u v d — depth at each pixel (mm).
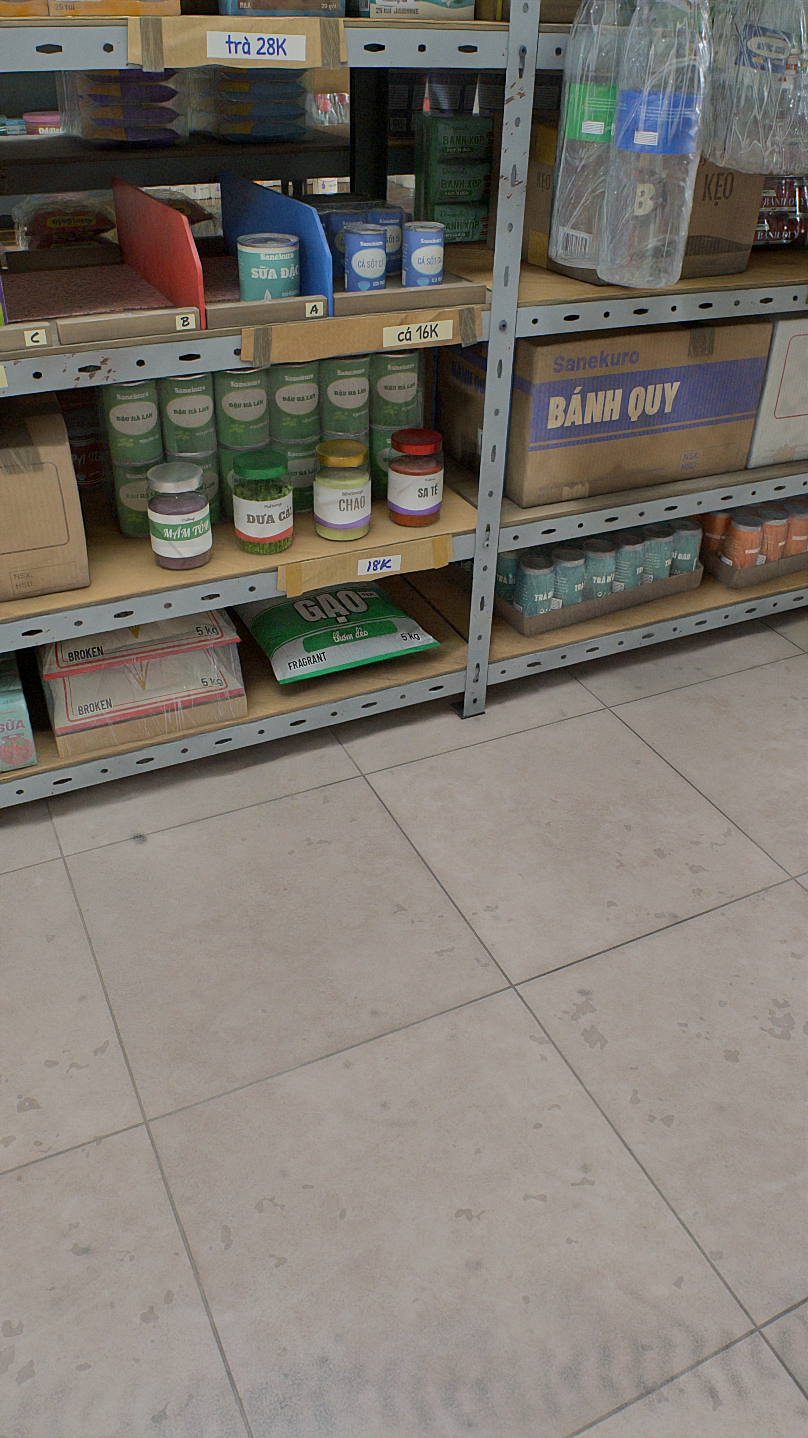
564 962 1293
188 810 1511
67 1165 1048
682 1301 950
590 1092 1138
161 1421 854
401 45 1127
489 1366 900
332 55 1099
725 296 1503
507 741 1671
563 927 1342
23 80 2609
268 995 1238
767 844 1483
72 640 1411
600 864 1441
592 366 1503
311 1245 988
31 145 1559
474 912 1360
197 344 1208
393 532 1509
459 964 1286
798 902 1388
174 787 1553
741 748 1672
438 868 1426
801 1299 952
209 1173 1047
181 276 1236
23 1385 873
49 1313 925
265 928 1327
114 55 1014
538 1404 875
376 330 1293
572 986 1262
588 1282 964
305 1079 1143
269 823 1493
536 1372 897
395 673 1642
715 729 1714
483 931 1333
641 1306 946
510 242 1308
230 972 1265
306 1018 1212
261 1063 1159
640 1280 967
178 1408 863
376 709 1629
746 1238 1002
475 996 1246
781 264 1634
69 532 1293
